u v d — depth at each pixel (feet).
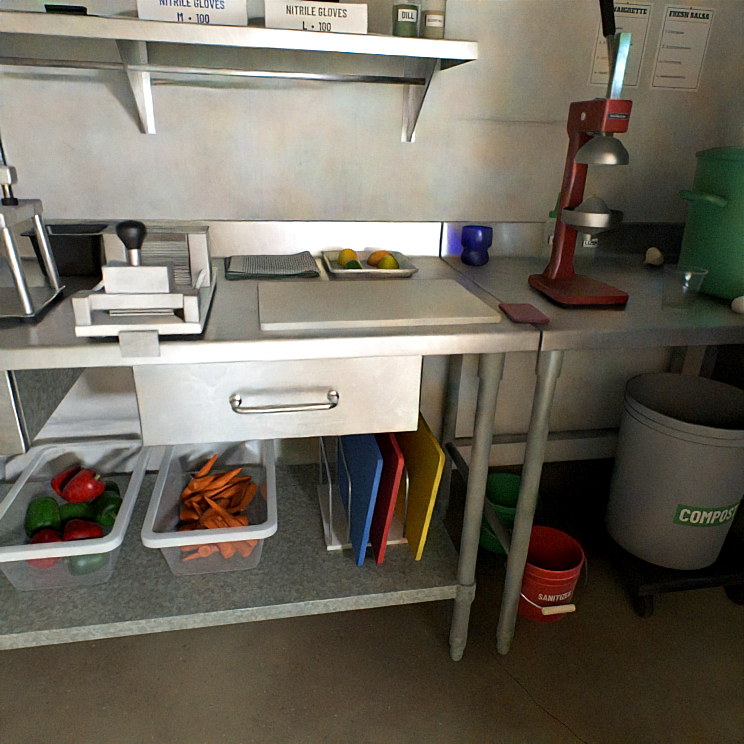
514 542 4.394
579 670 4.725
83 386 5.455
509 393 6.336
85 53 4.438
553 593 5.010
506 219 5.555
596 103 3.746
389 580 4.468
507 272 4.972
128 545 4.744
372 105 4.947
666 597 5.513
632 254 5.838
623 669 4.748
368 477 4.406
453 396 5.875
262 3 4.517
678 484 4.938
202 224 4.994
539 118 5.239
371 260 4.994
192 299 3.066
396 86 4.922
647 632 5.113
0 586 4.284
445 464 6.193
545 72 5.093
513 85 5.088
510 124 5.214
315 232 5.193
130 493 4.585
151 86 4.601
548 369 3.785
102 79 4.524
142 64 4.094
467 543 4.279
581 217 3.879
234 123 4.811
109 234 3.579
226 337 3.210
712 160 4.096
